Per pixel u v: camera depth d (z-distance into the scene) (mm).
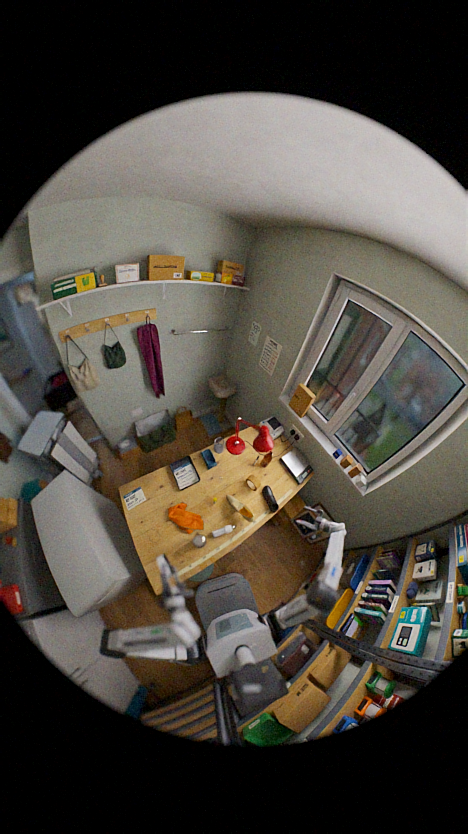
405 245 259
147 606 683
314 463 1283
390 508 754
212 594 819
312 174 168
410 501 625
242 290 1310
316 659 279
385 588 455
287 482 1164
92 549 403
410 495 625
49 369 1207
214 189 353
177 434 1989
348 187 162
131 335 978
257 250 977
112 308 728
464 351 259
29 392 873
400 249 306
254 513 950
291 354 1148
